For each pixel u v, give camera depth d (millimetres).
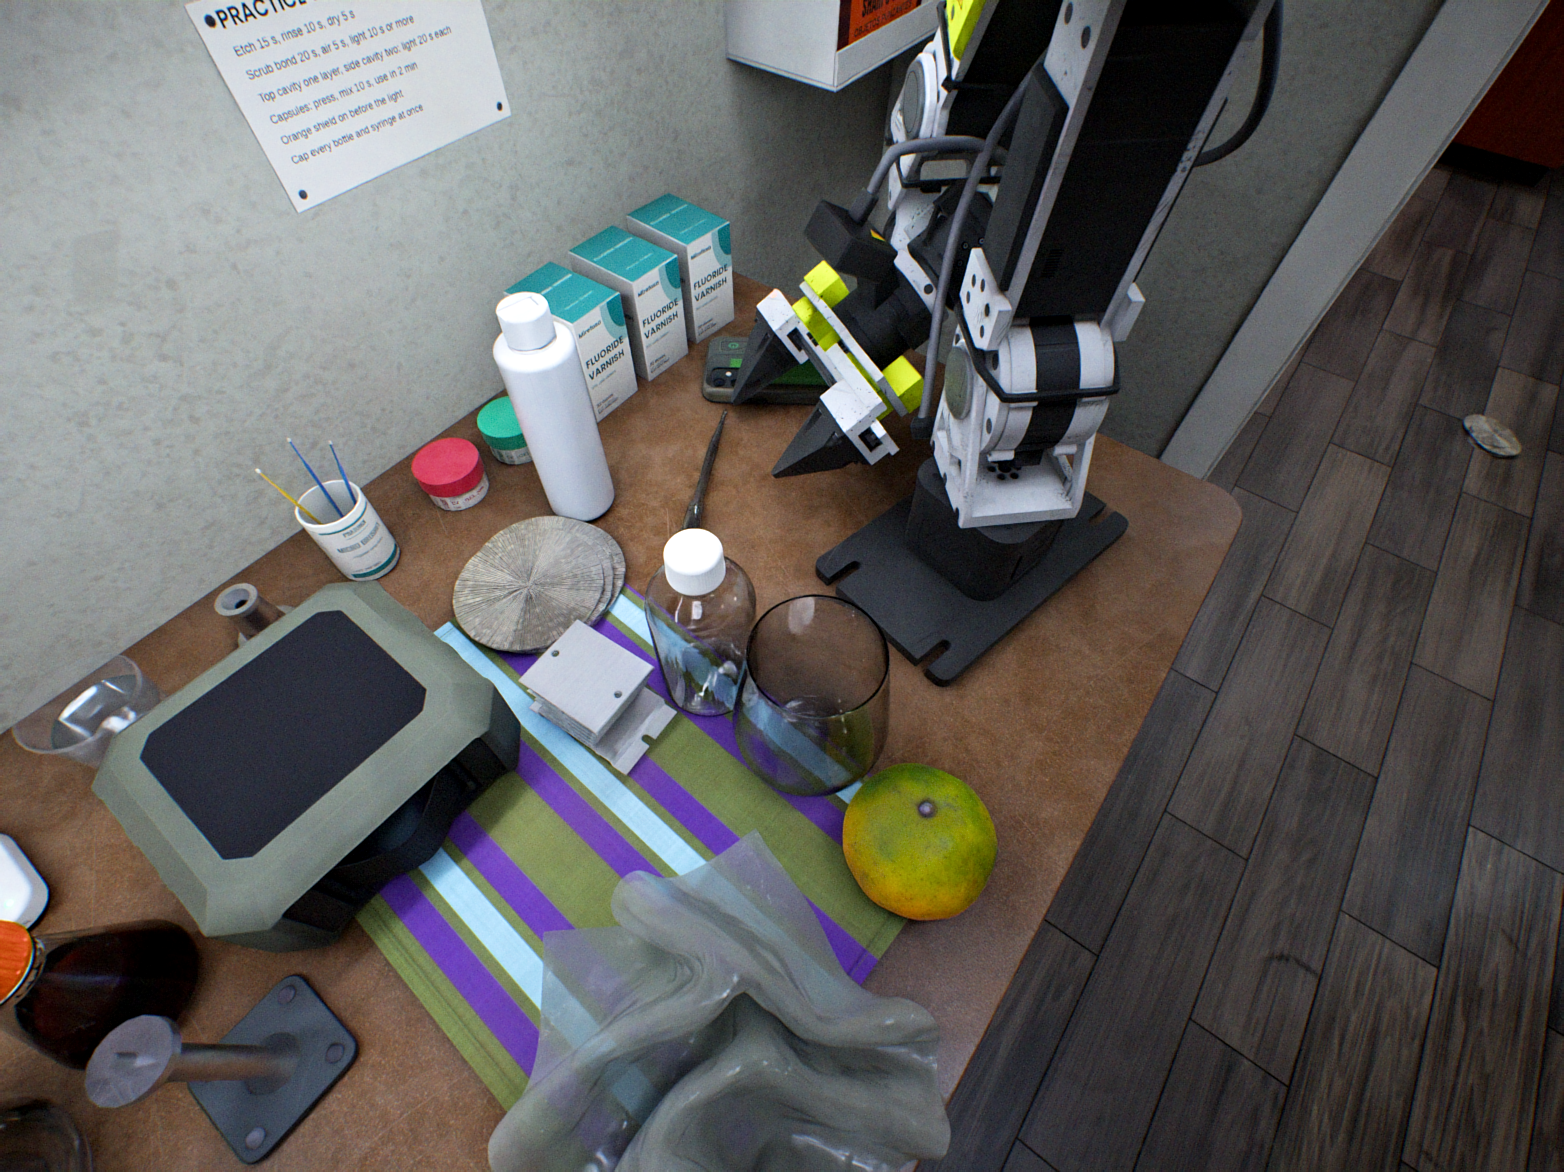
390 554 511
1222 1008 1135
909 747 445
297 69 397
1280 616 1554
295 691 370
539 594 484
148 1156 330
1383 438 1867
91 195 358
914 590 499
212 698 367
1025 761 440
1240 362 835
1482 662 1492
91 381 395
